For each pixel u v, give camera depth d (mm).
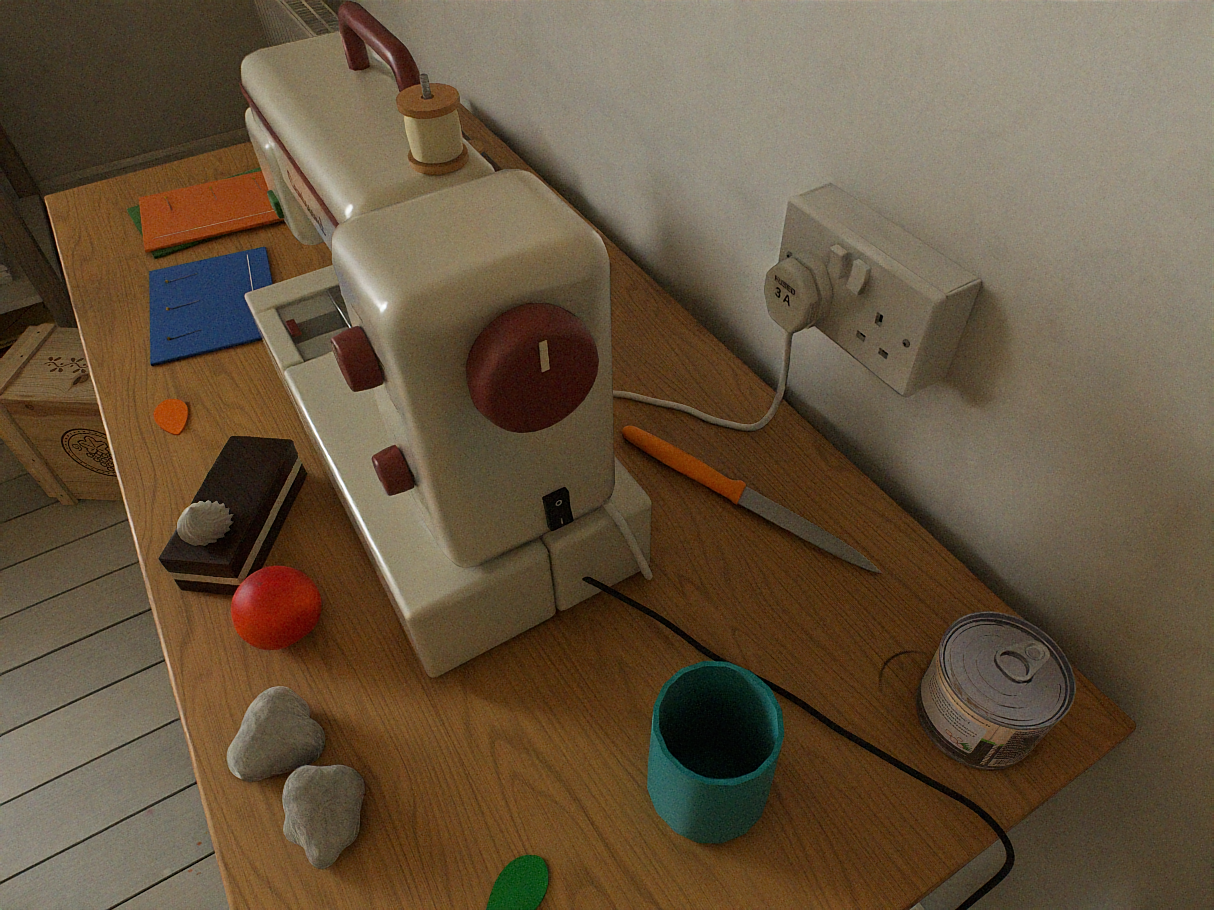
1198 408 436
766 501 642
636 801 497
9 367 1479
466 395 402
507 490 466
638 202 869
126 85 2078
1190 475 455
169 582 610
